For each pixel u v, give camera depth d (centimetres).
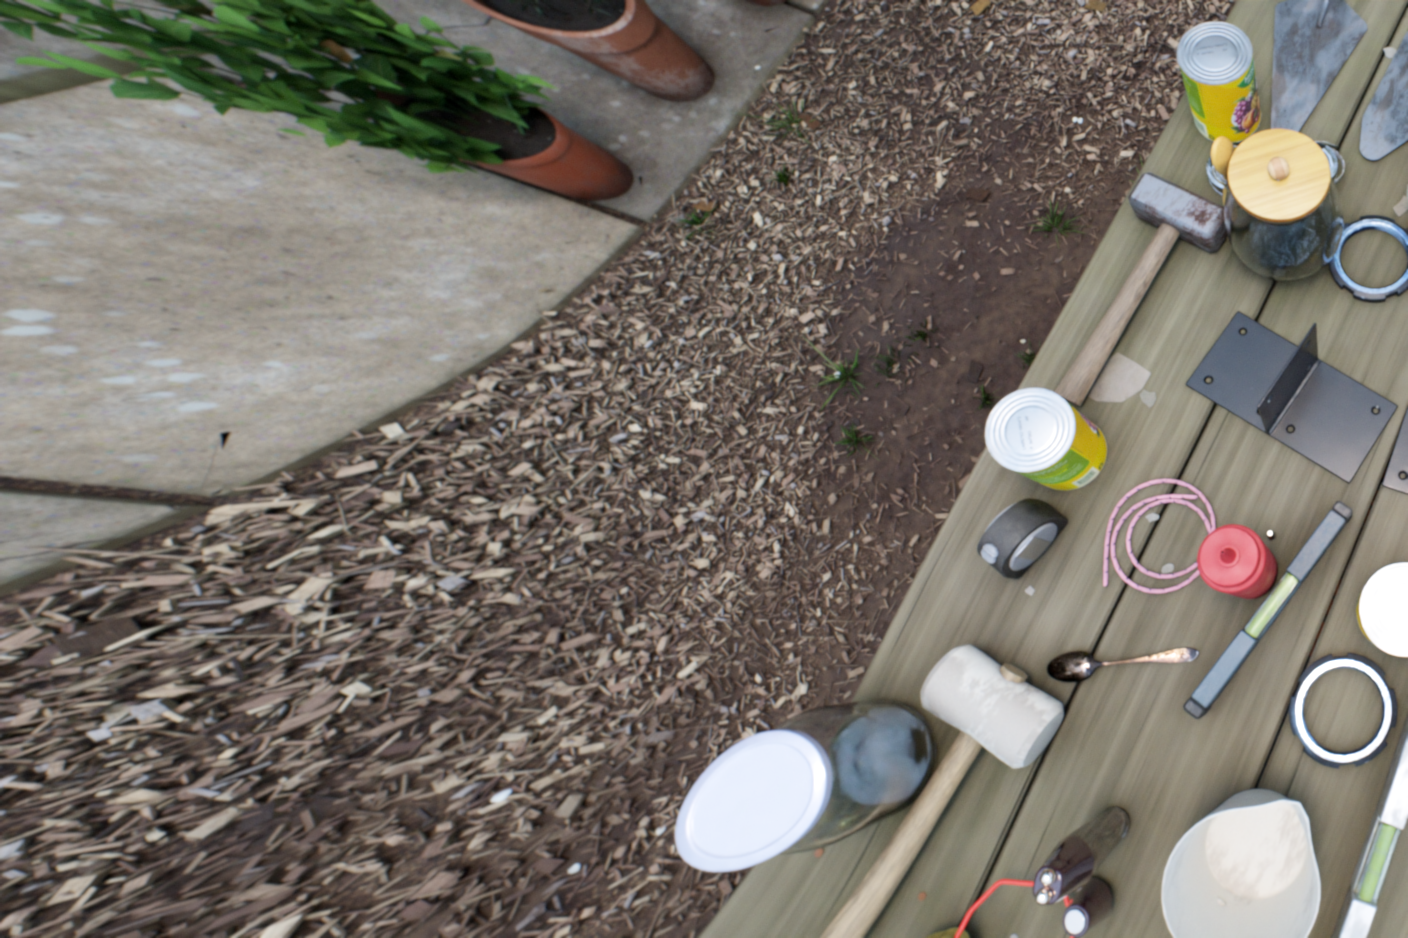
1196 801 70.2
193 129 163.9
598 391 155.6
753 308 161.7
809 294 161.6
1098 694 72.1
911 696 71.2
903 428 156.1
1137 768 70.7
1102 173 173.3
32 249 157.7
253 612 145.3
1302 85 89.3
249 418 152.1
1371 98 89.8
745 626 144.6
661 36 162.4
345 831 138.5
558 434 153.5
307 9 143.4
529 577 146.0
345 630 145.0
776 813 54.2
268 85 145.2
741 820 54.1
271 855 137.2
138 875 138.4
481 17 173.1
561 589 146.3
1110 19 183.9
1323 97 89.5
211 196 161.1
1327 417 79.6
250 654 143.4
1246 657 72.1
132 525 148.0
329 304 157.2
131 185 160.9
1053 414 68.4
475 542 147.0
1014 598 73.9
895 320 161.8
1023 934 66.6
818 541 150.2
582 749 139.0
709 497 150.4
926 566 74.2
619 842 136.7
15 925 136.8
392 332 156.4
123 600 146.1
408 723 140.8
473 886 135.4
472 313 157.8
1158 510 76.7
